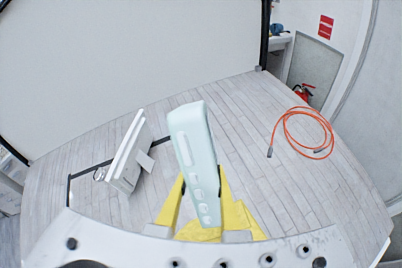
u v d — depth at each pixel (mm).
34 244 252
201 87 694
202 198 107
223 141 490
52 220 344
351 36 435
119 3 336
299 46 855
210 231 317
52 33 285
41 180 472
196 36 524
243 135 493
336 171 341
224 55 626
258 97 600
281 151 431
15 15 137
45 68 348
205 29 513
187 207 372
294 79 1062
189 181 105
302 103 544
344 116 747
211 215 112
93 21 340
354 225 216
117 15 363
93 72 465
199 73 653
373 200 228
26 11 163
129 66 514
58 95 446
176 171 446
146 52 503
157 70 573
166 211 82
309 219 284
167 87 647
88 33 360
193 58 590
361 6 264
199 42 547
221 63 652
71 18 291
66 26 300
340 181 317
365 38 353
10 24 142
